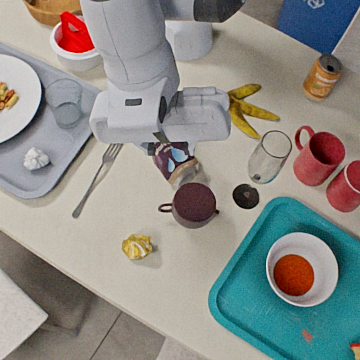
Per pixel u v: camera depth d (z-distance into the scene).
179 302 0.809
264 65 1.076
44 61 1.013
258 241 0.870
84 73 1.009
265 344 0.770
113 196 0.886
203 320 0.799
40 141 0.917
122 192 0.892
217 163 0.943
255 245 0.866
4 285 1.073
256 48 1.098
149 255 0.842
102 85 0.999
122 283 0.813
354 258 0.876
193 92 0.579
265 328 0.800
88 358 1.422
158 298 0.809
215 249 0.861
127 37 0.468
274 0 2.260
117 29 0.458
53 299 1.494
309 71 0.999
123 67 0.508
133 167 0.918
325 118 1.027
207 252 0.857
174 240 0.860
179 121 0.616
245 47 1.096
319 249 0.829
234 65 1.065
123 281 0.815
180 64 1.048
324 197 0.936
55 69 0.979
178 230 0.870
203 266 0.844
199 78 1.036
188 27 0.974
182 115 0.601
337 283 0.851
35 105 0.928
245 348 0.784
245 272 0.843
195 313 0.804
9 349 0.998
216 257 0.854
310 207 0.922
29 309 1.049
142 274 0.825
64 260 0.820
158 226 0.869
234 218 0.893
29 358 1.398
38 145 0.912
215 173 0.932
